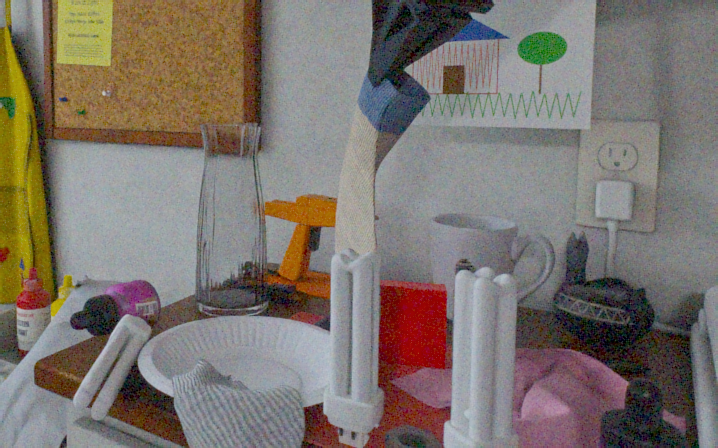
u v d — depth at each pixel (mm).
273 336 573
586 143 662
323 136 846
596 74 657
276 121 887
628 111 643
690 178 617
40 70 1178
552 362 526
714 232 609
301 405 422
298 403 422
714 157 605
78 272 1155
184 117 968
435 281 658
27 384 711
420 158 771
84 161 1125
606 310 557
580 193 669
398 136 522
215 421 416
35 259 1171
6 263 1234
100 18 1059
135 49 1018
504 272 621
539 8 618
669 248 631
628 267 652
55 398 699
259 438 405
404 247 791
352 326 404
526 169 702
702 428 386
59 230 1178
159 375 469
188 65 957
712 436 368
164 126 993
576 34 601
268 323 583
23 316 1051
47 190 1190
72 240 1158
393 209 796
